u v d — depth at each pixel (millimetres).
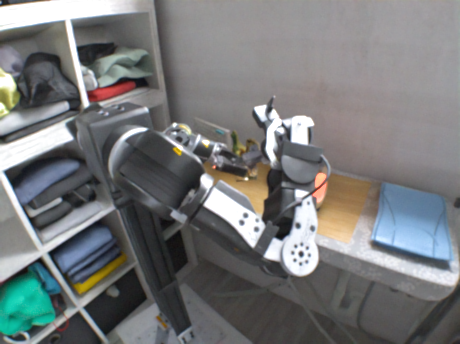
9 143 686
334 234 599
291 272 334
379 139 764
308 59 793
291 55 820
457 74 558
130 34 1076
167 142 323
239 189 804
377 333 1092
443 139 644
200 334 786
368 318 1088
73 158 1064
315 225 371
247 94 984
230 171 697
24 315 766
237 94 1011
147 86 1100
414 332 823
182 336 726
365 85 724
